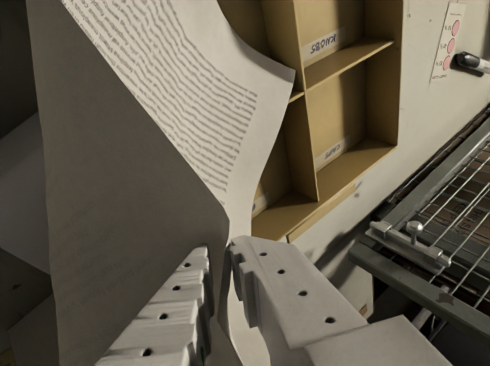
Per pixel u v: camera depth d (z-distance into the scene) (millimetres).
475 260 437
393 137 401
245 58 273
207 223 109
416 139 526
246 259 95
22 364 225
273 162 348
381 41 340
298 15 300
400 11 319
